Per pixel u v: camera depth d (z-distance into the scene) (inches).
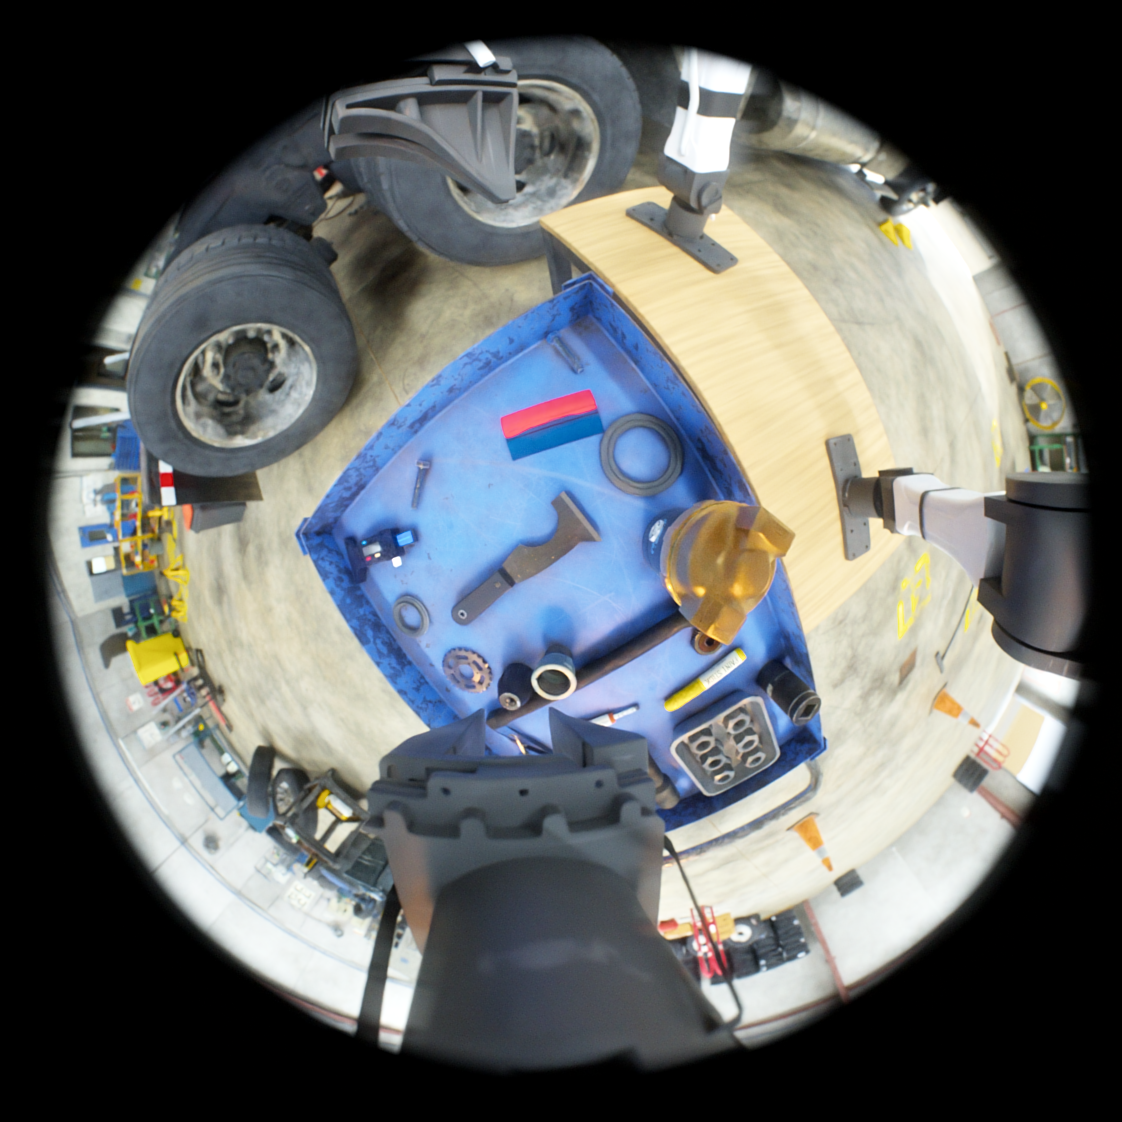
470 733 3.76
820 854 40.11
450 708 13.06
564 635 11.88
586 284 7.25
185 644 76.16
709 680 11.21
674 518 8.26
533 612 11.78
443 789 1.98
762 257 8.66
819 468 11.28
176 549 58.50
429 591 11.95
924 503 4.46
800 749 11.27
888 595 40.80
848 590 12.34
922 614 40.45
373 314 37.12
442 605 12.03
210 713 91.55
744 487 8.34
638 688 12.18
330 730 59.82
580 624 11.74
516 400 10.21
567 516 10.60
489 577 10.95
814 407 10.63
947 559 36.47
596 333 9.43
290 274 10.68
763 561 5.17
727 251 8.66
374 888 31.82
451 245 20.94
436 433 10.62
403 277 35.12
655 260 9.68
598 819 2.05
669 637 10.52
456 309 36.98
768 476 11.69
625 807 2.00
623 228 9.21
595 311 8.69
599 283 7.03
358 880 33.35
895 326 26.07
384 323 37.64
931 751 52.19
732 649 11.55
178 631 74.52
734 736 11.82
